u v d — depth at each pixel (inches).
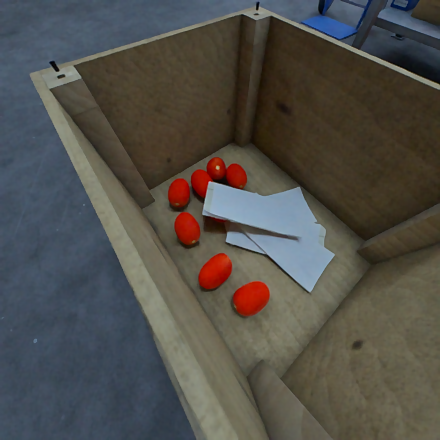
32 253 21.59
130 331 18.06
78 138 6.71
